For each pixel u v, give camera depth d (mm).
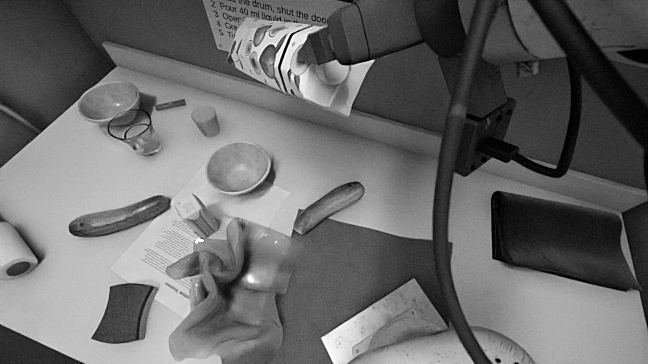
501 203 598
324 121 707
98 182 615
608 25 98
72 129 686
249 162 625
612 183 582
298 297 511
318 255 551
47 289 502
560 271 523
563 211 582
